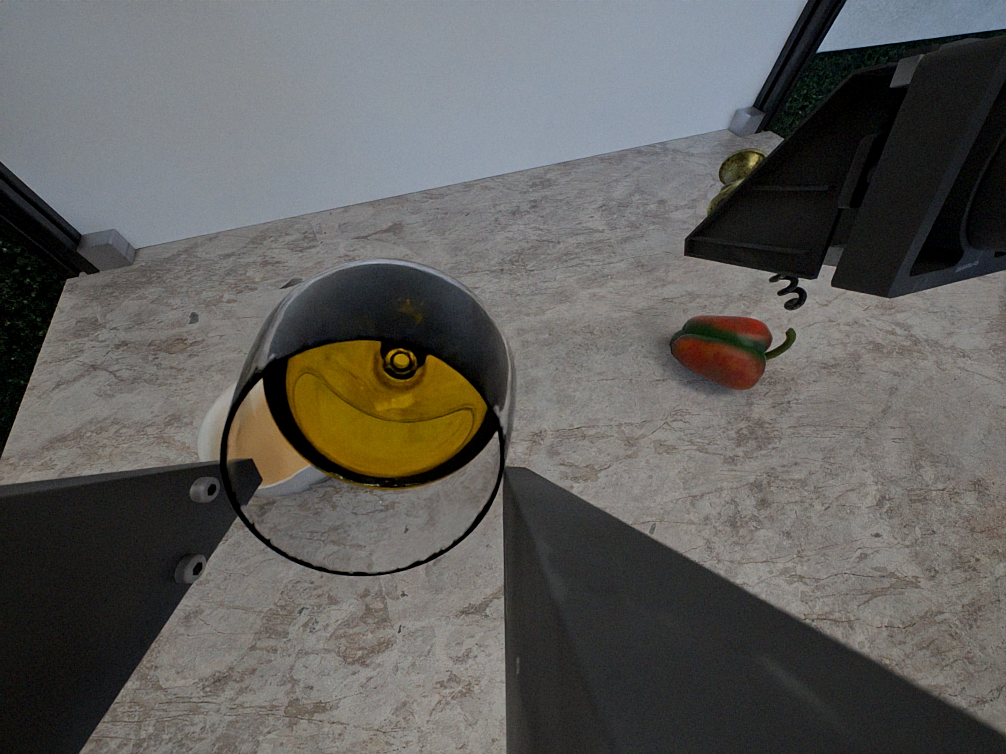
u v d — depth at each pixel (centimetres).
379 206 58.3
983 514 32.7
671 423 37.5
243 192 51.4
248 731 24.6
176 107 42.1
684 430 37.1
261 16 39.0
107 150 42.9
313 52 42.7
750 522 32.2
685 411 38.3
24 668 5.5
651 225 56.0
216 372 40.6
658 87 61.8
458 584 29.4
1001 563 30.5
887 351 42.9
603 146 66.9
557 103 57.7
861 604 28.9
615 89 59.3
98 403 38.3
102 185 45.2
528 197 60.0
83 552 6.2
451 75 49.5
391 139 53.0
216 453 28.4
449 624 27.9
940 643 27.5
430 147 55.9
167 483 7.8
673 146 69.9
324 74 44.6
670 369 41.2
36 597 5.6
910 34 87.0
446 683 26.0
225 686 25.9
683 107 66.6
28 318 83.2
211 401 38.5
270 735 24.5
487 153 59.9
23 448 35.5
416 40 45.3
